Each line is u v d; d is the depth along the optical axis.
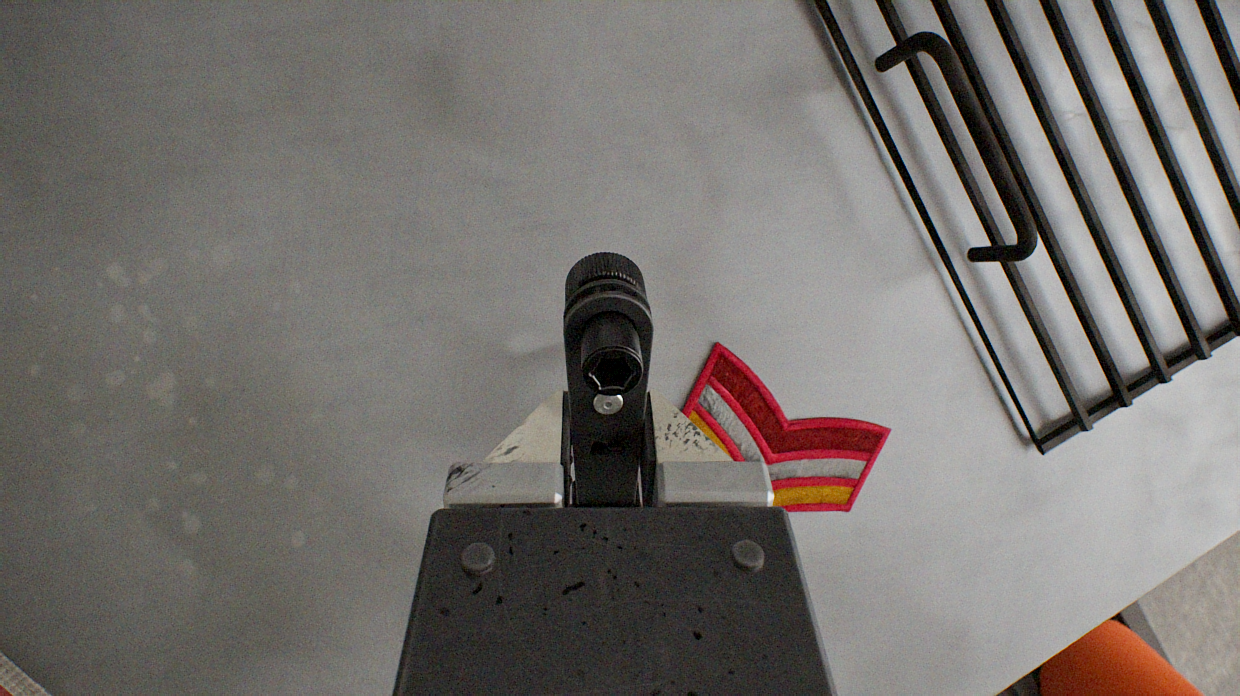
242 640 0.304
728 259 0.314
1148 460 0.349
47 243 0.280
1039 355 0.336
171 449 0.293
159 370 0.289
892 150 0.313
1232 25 0.331
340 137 0.289
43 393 0.285
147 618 0.299
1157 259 0.326
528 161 0.299
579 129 0.300
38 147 0.276
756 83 0.307
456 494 0.157
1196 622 1.394
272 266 0.291
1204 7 0.317
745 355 0.319
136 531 0.295
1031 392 0.338
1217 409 0.351
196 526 0.297
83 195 0.280
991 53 0.319
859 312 0.323
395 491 0.306
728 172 0.310
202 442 0.294
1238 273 0.345
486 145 0.296
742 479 0.164
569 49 0.296
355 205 0.292
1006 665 0.351
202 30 0.279
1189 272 0.341
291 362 0.295
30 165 0.276
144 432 0.291
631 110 0.302
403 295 0.298
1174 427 0.349
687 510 0.151
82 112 0.277
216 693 0.305
